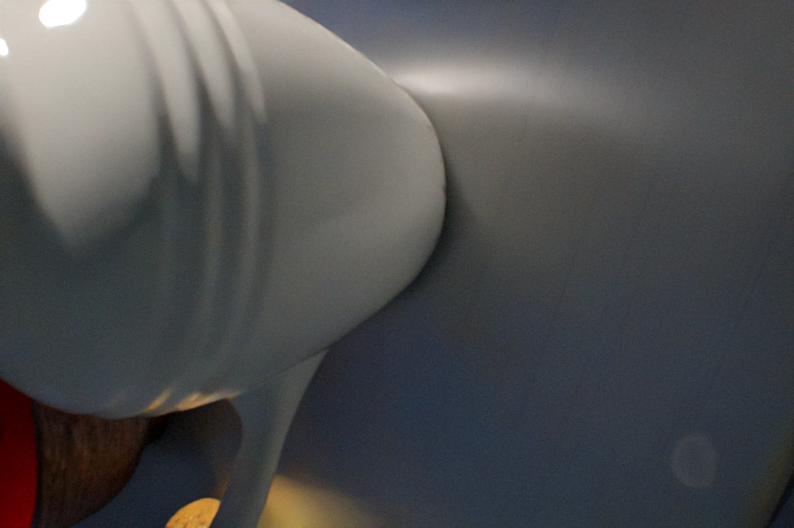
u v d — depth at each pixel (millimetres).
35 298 112
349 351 220
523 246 172
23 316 114
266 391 158
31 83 108
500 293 178
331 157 132
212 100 114
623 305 156
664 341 150
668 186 146
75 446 246
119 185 107
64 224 107
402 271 170
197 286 115
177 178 110
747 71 134
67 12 112
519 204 172
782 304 133
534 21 165
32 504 301
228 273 118
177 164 110
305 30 142
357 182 138
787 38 129
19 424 325
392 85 170
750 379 139
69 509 255
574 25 158
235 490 154
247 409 161
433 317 195
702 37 139
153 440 309
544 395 172
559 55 161
